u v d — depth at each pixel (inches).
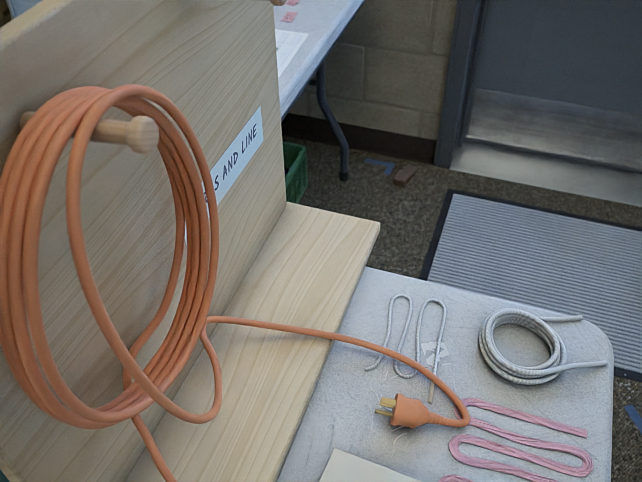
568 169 86.05
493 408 27.72
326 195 83.30
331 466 25.07
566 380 28.76
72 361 19.59
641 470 55.85
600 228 77.67
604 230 77.38
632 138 82.06
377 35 77.73
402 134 86.17
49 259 17.44
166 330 25.31
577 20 74.56
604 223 78.42
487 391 28.41
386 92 82.74
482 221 78.85
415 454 26.30
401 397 26.69
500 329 30.88
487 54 81.05
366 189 84.07
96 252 19.50
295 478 25.63
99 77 17.73
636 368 63.08
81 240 14.47
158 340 24.84
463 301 32.18
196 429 26.47
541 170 85.97
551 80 80.52
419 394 28.34
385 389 28.55
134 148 14.21
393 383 28.77
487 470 25.76
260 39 27.67
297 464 26.06
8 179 14.18
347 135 89.36
